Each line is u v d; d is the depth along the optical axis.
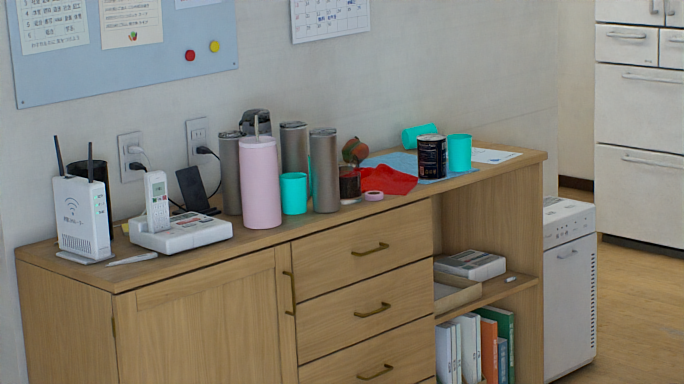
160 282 3.028
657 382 4.512
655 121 5.736
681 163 5.684
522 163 3.920
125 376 2.997
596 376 4.588
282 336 3.328
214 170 3.664
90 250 3.083
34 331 3.255
